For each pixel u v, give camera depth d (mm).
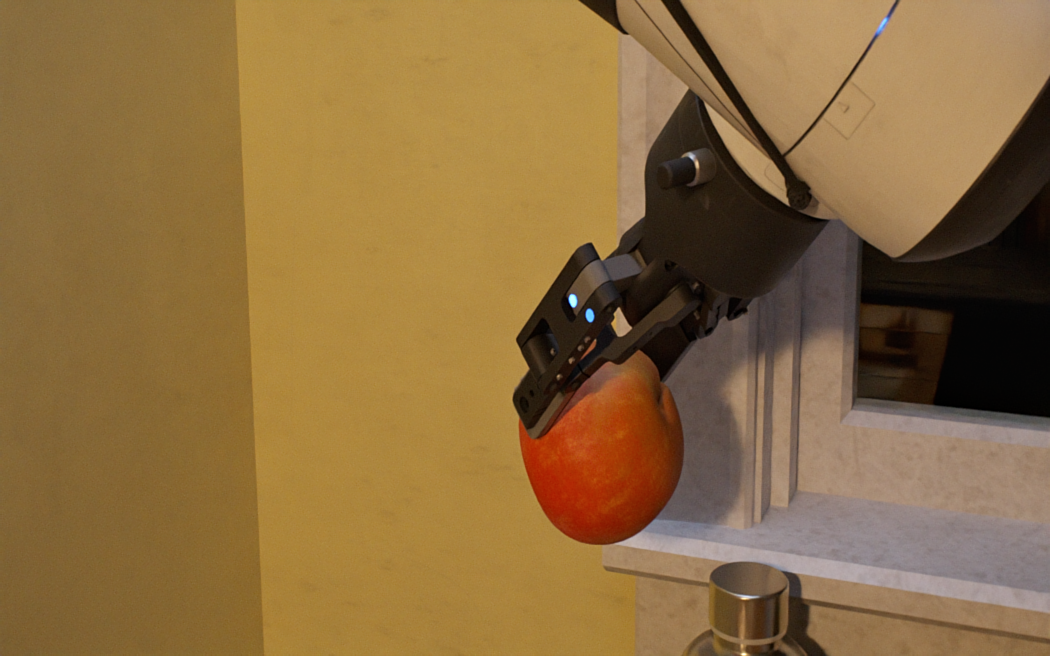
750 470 817
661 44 410
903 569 767
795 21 381
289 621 980
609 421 634
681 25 393
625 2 405
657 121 794
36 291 742
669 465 647
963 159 382
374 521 938
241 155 927
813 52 383
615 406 635
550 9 826
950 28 374
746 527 823
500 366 880
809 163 407
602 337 600
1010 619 739
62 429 769
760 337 811
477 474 901
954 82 376
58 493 769
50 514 764
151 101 829
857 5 376
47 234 748
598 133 828
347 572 954
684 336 670
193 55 867
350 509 944
